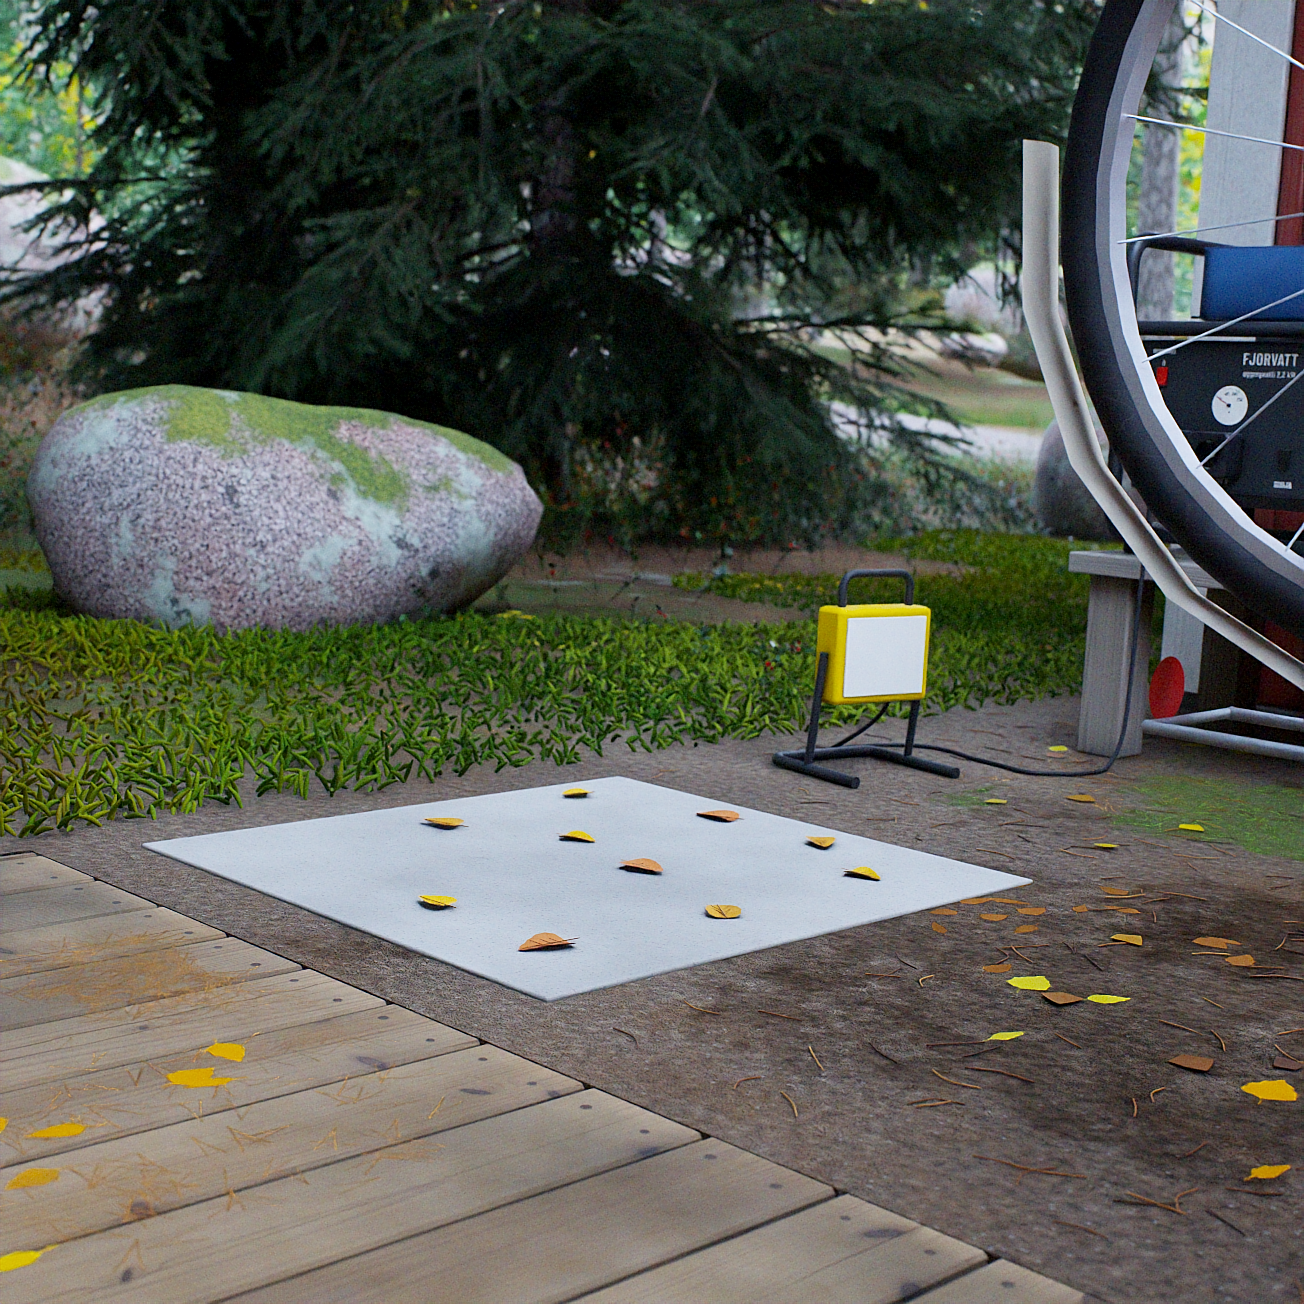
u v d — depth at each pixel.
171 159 41.130
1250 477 2.709
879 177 6.230
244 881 1.927
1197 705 3.152
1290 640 3.308
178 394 3.811
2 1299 1.055
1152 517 7.688
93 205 6.255
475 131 8.149
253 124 6.500
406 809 2.287
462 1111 1.360
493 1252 1.140
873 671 2.628
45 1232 1.139
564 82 5.593
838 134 5.652
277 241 6.512
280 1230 1.157
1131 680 2.778
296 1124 1.322
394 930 1.781
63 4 6.025
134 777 2.353
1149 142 20.877
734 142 5.927
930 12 6.465
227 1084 1.389
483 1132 1.324
